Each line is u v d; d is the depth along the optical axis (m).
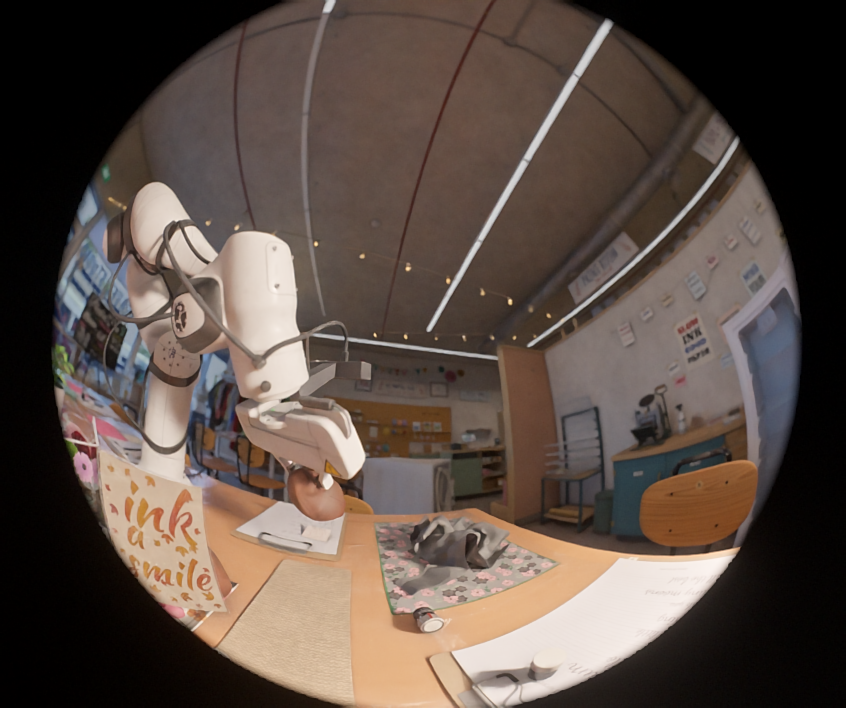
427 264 3.306
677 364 0.924
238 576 0.085
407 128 1.439
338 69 0.677
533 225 2.489
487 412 6.421
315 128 1.273
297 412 0.194
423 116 1.313
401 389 6.020
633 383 1.361
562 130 1.192
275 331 0.174
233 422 3.066
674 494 0.189
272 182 1.744
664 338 1.077
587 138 1.161
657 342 1.150
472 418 6.202
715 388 0.520
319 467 0.190
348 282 3.648
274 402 0.229
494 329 5.101
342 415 0.182
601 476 1.387
